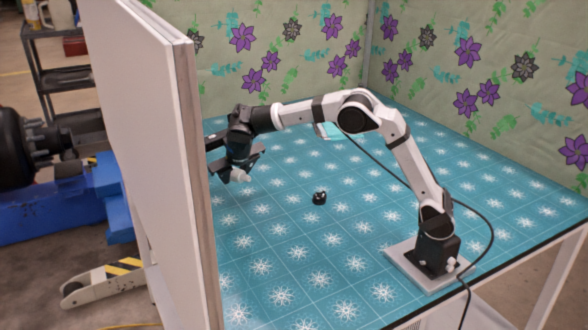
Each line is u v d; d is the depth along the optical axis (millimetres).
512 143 1344
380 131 799
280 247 990
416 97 1670
